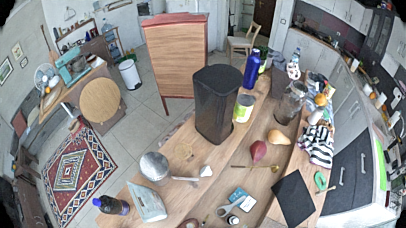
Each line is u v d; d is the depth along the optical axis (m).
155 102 1.852
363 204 0.263
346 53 1.265
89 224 0.774
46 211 0.614
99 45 2.008
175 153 0.507
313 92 0.741
